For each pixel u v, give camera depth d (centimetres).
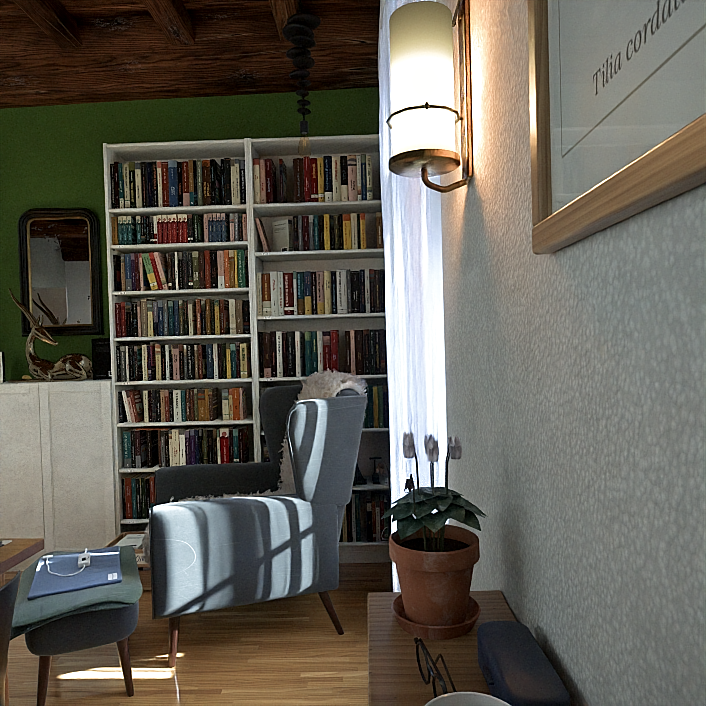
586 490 55.2
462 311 122.9
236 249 344.6
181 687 216.7
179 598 223.4
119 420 333.1
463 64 106.9
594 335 52.2
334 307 328.4
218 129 352.9
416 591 78.5
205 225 329.6
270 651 240.1
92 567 225.4
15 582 119.3
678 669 39.3
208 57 336.5
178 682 220.0
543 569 69.8
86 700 210.4
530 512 74.8
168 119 353.3
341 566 327.7
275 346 330.4
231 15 325.2
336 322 353.0
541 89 60.0
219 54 336.3
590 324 53.1
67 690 216.9
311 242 328.4
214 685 217.4
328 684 216.0
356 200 327.3
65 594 204.4
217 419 337.0
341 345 353.2
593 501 53.5
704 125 30.8
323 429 238.9
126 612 208.2
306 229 328.5
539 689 58.0
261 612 274.9
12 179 356.0
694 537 36.9
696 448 36.4
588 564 55.2
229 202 328.6
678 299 38.1
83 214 352.1
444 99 104.6
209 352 330.8
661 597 41.4
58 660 237.8
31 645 197.2
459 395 130.0
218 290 327.5
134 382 329.6
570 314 58.2
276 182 351.9
